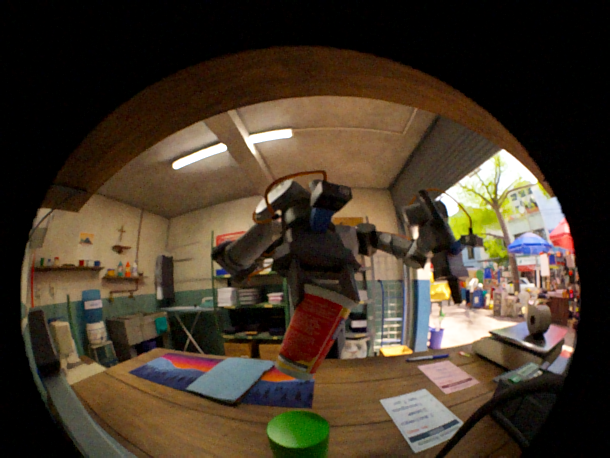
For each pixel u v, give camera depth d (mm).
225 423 241
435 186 1122
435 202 329
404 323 2210
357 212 2240
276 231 383
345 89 99
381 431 205
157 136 134
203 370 446
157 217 2266
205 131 873
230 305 2079
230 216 2441
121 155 129
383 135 1017
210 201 2317
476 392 216
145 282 2185
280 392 353
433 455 124
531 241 1885
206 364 491
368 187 2154
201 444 179
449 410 203
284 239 273
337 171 1791
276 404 308
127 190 1284
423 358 427
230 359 520
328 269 271
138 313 1997
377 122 852
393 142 1091
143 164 985
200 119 135
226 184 1916
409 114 638
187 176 1510
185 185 1692
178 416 235
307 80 85
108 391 235
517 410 82
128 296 1850
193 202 2218
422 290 2126
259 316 2360
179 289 2652
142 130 101
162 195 1746
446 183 963
